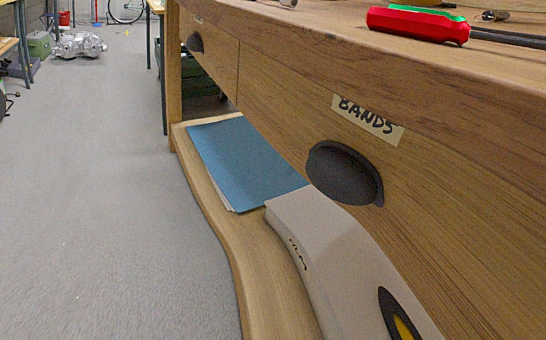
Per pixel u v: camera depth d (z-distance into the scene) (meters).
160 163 1.033
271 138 0.277
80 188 0.684
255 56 0.320
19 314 0.439
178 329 0.401
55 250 0.491
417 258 0.101
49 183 0.652
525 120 0.053
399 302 0.308
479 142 0.059
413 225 0.100
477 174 0.080
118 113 1.447
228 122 1.129
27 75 1.453
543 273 0.076
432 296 0.099
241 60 0.359
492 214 0.079
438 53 0.094
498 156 0.057
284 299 0.338
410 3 0.397
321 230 0.386
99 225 0.542
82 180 0.745
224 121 1.137
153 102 1.660
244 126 1.098
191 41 0.558
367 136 0.152
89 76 1.952
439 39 0.110
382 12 0.149
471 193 0.082
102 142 1.110
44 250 0.494
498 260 0.081
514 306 0.082
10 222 0.548
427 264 0.098
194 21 0.610
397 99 0.101
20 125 0.946
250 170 0.789
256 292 0.341
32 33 2.167
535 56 0.079
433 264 0.096
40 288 0.454
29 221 0.544
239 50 0.370
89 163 0.898
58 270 0.466
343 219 0.408
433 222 0.093
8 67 1.518
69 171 0.769
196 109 1.616
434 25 0.113
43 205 0.577
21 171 0.677
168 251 0.496
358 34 0.144
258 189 0.683
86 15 4.402
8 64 1.627
